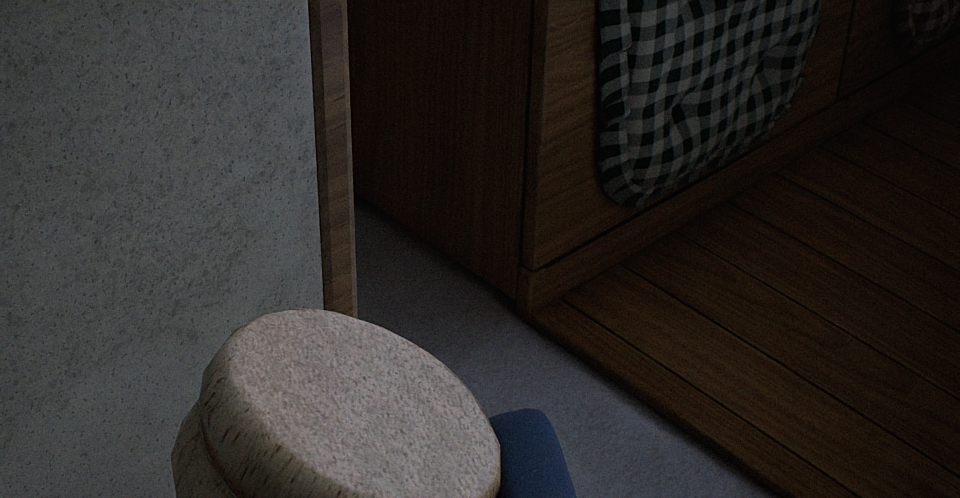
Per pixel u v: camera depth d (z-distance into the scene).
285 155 0.414
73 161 0.366
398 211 1.515
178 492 0.140
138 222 0.390
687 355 1.327
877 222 1.486
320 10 0.394
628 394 1.313
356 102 1.494
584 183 1.344
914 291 1.385
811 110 1.568
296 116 0.409
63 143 0.361
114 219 0.384
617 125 1.311
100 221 0.382
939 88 1.717
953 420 1.229
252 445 0.131
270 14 0.384
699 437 1.248
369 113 1.482
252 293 0.434
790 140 1.569
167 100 0.376
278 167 0.414
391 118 1.452
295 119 0.409
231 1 0.373
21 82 0.344
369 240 1.538
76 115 0.359
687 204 1.487
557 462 0.144
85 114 0.361
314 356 0.144
